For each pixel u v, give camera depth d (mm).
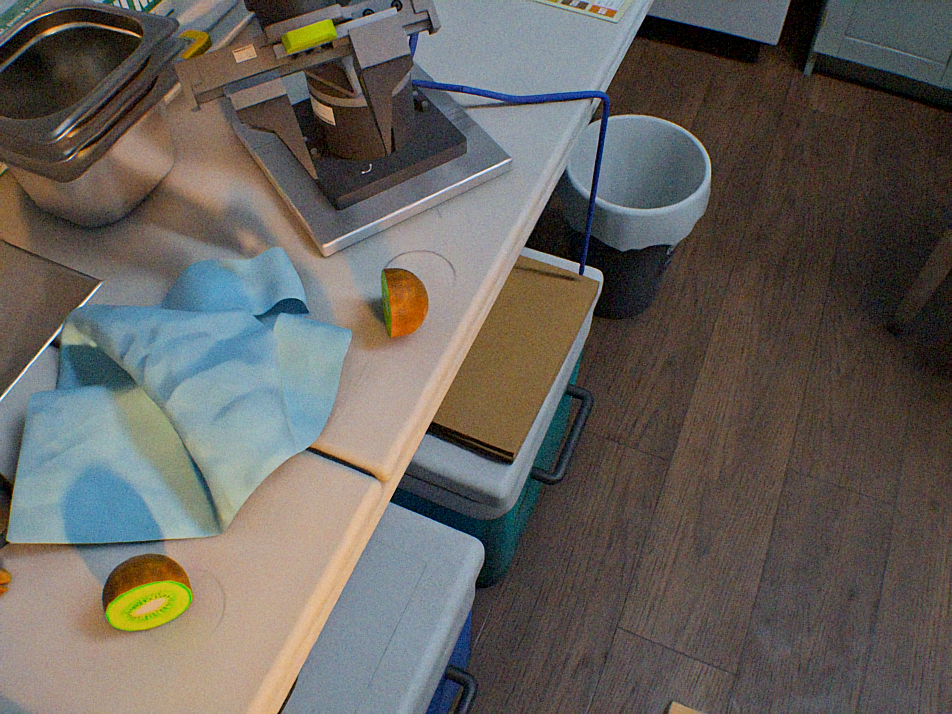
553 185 797
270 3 533
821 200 1755
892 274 1628
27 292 695
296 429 590
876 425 1427
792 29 2134
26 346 661
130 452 580
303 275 697
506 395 981
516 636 1233
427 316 667
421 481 1006
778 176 1802
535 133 797
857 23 1838
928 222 1711
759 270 1644
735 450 1407
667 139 1434
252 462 527
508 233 720
